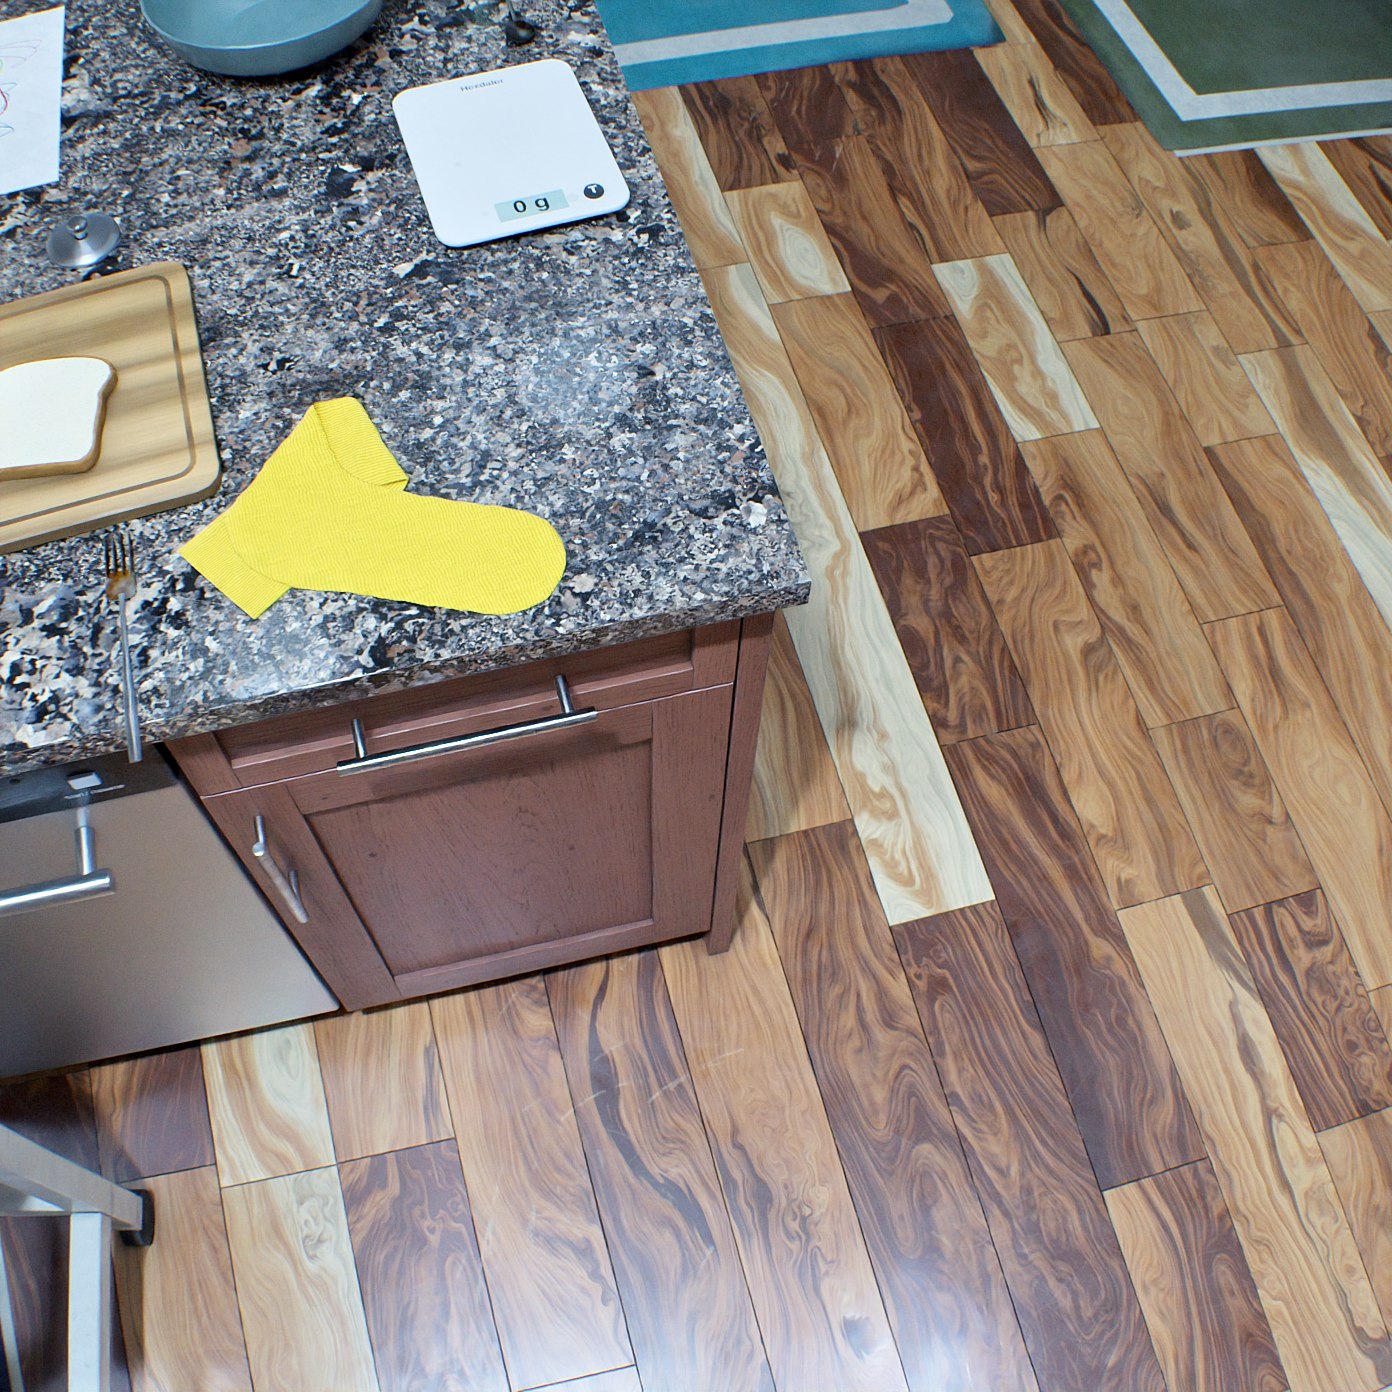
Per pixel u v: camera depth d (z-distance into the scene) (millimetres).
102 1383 1409
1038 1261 1668
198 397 1106
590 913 1630
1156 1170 1719
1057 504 2200
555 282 1184
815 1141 1741
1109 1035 1803
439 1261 1669
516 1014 1818
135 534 1063
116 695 997
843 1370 1609
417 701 1121
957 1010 1821
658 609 1032
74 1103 1752
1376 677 2056
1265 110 2671
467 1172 1721
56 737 981
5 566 1050
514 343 1152
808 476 2221
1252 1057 1786
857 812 1953
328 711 1101
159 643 1018
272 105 1300
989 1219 1694
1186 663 2066
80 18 1380
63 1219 1680
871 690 2043
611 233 1212
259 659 1012
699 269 2431
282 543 1052
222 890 1327
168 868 1259
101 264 1201
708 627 1116
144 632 1022
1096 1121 1750
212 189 1244
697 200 2514
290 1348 1615
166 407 1102
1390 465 2248
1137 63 2728
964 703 2033
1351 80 2734
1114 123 2637
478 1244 1680
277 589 1036
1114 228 2495
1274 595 2123
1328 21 2834
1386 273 2462
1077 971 1845
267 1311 1635
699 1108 1763
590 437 1106
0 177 1261
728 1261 1672
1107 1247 1674
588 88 1306
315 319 1166
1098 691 2043
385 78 1316
